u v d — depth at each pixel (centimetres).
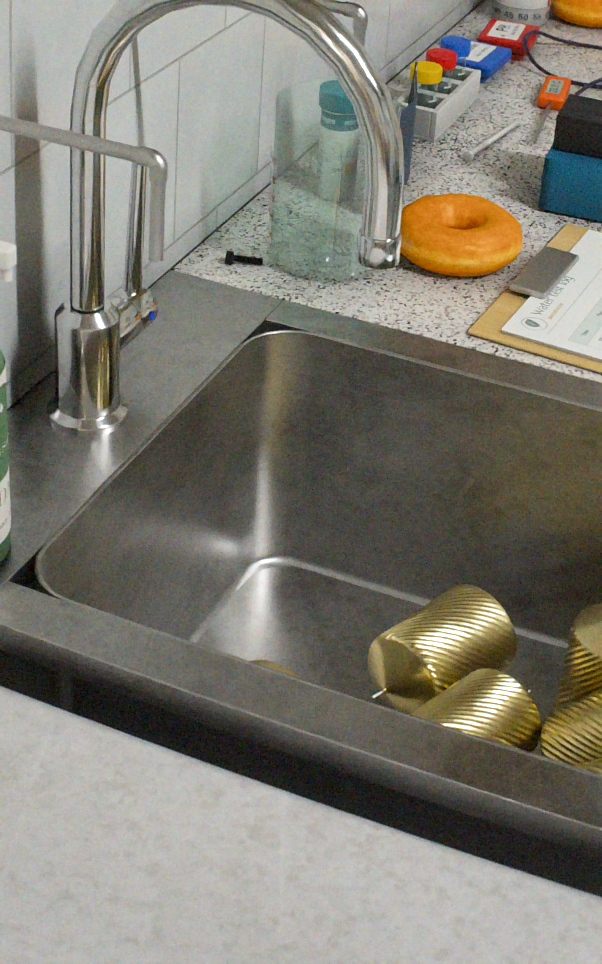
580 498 116.8
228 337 119.4
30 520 98.5
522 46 173.9
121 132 115.0
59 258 110.9
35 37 101.0
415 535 123.5
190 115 124.9
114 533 104.6
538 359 119.3
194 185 128.7
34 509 99.5
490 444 118.1
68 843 78.2
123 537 106.0
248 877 77.1
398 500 123.0
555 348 120.0
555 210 141.1
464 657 111.5
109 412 107.7
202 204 131.0
